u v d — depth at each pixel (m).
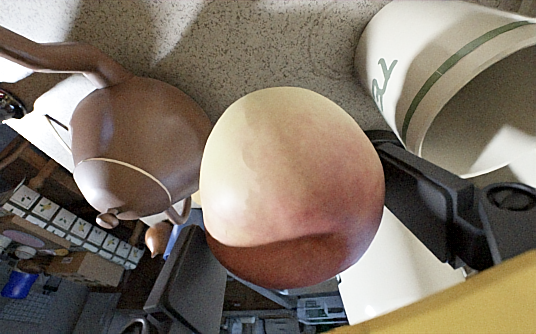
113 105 0.147
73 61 0.122
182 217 0.256
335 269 0.067
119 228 1.507
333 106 0.067
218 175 0.062
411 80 0.113
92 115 0.146
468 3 0.108
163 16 0.168
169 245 0.353
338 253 0.063
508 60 0.124
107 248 1.159
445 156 0.149
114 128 0.145
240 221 0.059
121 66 0.161
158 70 0.204
